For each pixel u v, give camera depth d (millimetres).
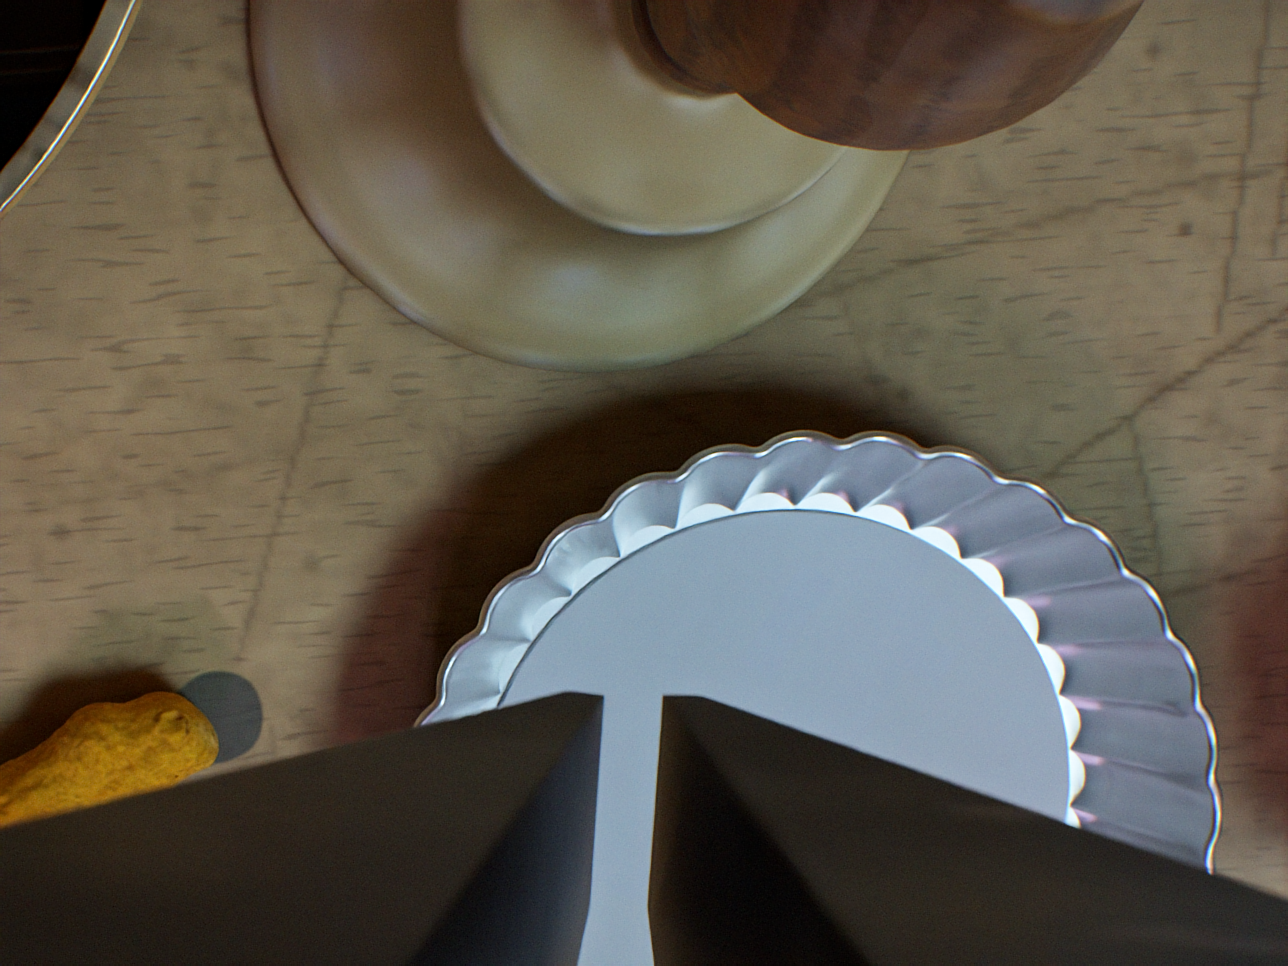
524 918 67
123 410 268
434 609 277
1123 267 271
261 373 268
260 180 262
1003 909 51
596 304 254
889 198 267
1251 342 274
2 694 277
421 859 55
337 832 57
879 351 272
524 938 68
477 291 256
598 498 274
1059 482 277
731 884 66
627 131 206
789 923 56
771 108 140
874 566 277
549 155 210
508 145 212
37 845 53
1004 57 115
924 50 118
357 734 281
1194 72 265
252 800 60
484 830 59
